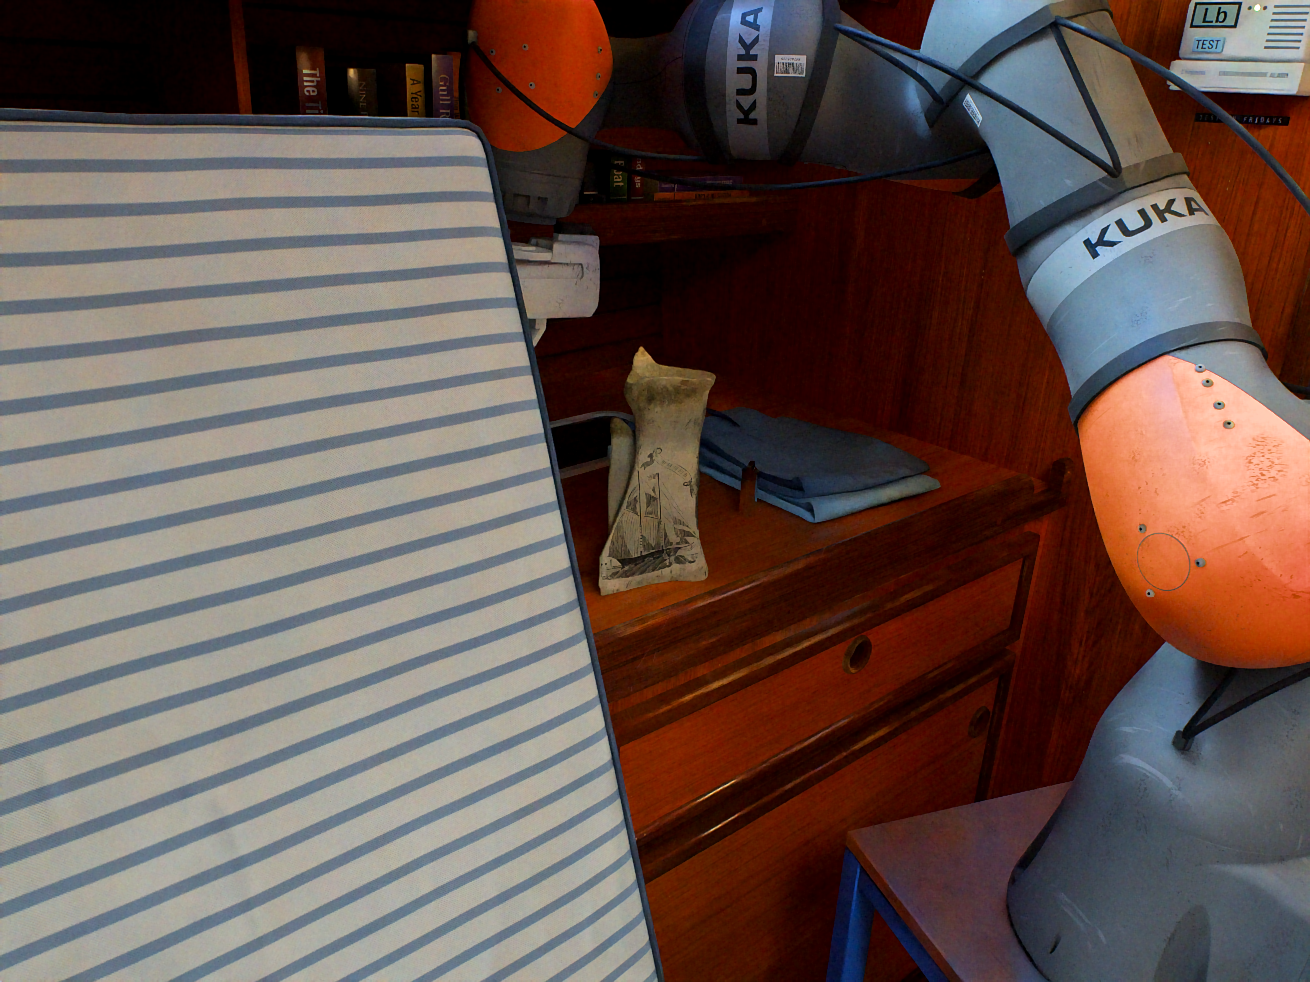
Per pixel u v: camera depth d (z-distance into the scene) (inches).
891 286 56.74
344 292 22.42
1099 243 28.47
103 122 19.94
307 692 21.49
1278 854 27.38
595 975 25.91
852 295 58.86
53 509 18.70
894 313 56.98
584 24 34.15
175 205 20.41
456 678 23.73
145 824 19.43
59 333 18.86
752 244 63.74
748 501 45.68
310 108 42.01
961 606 48.14
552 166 35.86
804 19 32.24
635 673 33.84
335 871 21.68
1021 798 38.94
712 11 32.82
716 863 41.08
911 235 55.09
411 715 22.97
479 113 35.40
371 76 43.65
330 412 22.10
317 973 21.45
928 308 55.28
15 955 18.04
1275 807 27.22
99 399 19.23
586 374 66.59
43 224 18.86
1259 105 41.63
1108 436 27.04
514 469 25.12
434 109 45.13
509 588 24.81
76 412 18.97
